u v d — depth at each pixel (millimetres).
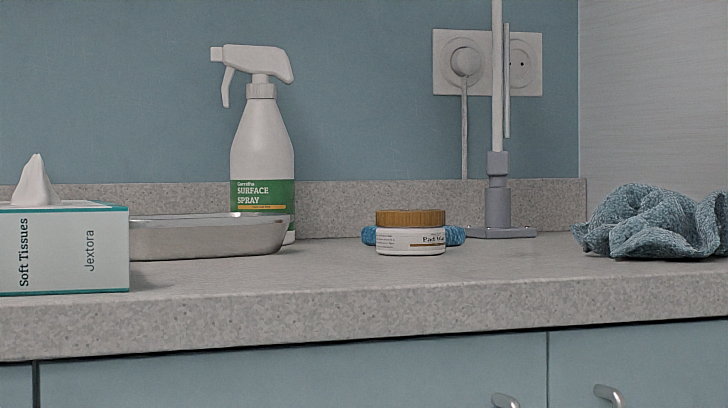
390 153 1588
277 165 1390
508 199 1525
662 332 1036
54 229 867
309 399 920
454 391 964
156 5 1471
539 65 1662
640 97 1565
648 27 1547
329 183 1537
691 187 1474
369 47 1574
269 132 1392
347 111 1565
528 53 1649
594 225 1202
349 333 909
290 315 891
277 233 1250
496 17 1528
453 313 940
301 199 1524
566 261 1138
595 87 1657
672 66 1503
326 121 1554
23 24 1414
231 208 1409
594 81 1659
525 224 1642
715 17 1428
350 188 1548
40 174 936
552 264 1105
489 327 952
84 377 857
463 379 967
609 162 1630
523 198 1640
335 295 904
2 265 857
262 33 1520
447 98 1617
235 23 1507
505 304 957
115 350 845
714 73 1431
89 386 859
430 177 1610
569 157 1688
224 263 1147
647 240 1108
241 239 1222
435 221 1219
